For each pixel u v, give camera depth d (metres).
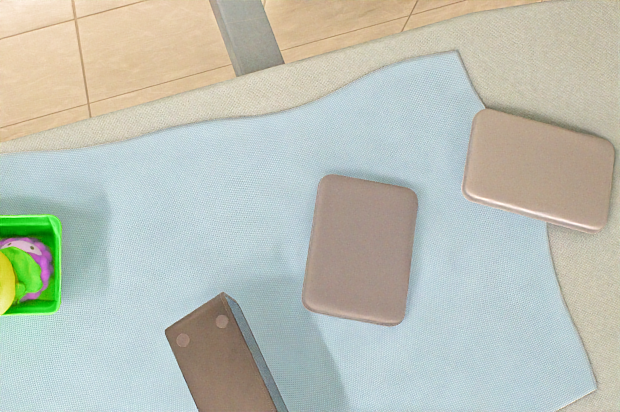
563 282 0.768
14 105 1.074
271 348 0.748
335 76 0.815
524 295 0.763
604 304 0.764
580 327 0.758
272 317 0.754
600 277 0.770
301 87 0.811
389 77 0.814
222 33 0.885
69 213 0.775
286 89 0.811
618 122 0.808
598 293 0.766
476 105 0.807
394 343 0.751
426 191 0.786
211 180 0.783
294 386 0.740
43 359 0.742
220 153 0.792
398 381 0.742
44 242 0.726
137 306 0.755
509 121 0.787
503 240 0.776
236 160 0.790
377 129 0.801
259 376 0.670
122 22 0.971
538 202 0.767
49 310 0.701
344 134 0.799
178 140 0.793
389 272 0.749
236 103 0.806
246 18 0.869
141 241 0.770
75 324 0.750
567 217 0.766
